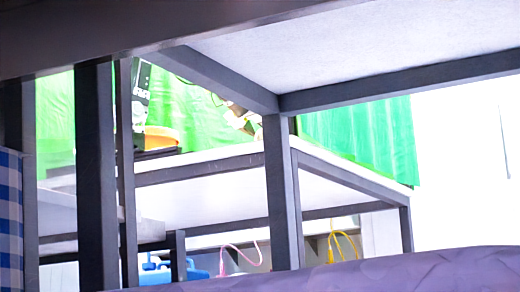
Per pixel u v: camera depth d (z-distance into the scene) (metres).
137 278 1.507
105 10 1.170
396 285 0.416
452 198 3.272
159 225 1.662
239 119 3.004
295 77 1.757
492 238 3.187
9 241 0.973
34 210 1.299
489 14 1.495
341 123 2.641
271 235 1.803
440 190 3.295
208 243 4.343
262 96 1.783
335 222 4.099
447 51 1.665
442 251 0.424
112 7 1.166
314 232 3.979
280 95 1.850
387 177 3.311
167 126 3.743
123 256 1.529
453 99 3.334
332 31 1.528
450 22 1.521
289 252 1.781
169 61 1.497
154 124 3.772
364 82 1.779
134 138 2.685
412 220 3.319
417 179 3.208
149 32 1.135
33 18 1.218
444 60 1.714
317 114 2.487
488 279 0.398
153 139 3.289
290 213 1.812
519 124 3.248
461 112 3.313
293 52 1.617
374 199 3.230
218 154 2.454
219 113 3.671
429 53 1.670
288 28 1.502
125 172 1.527
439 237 3.267
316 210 3.342
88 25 1.177
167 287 0.480
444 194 3.287
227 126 3.641
